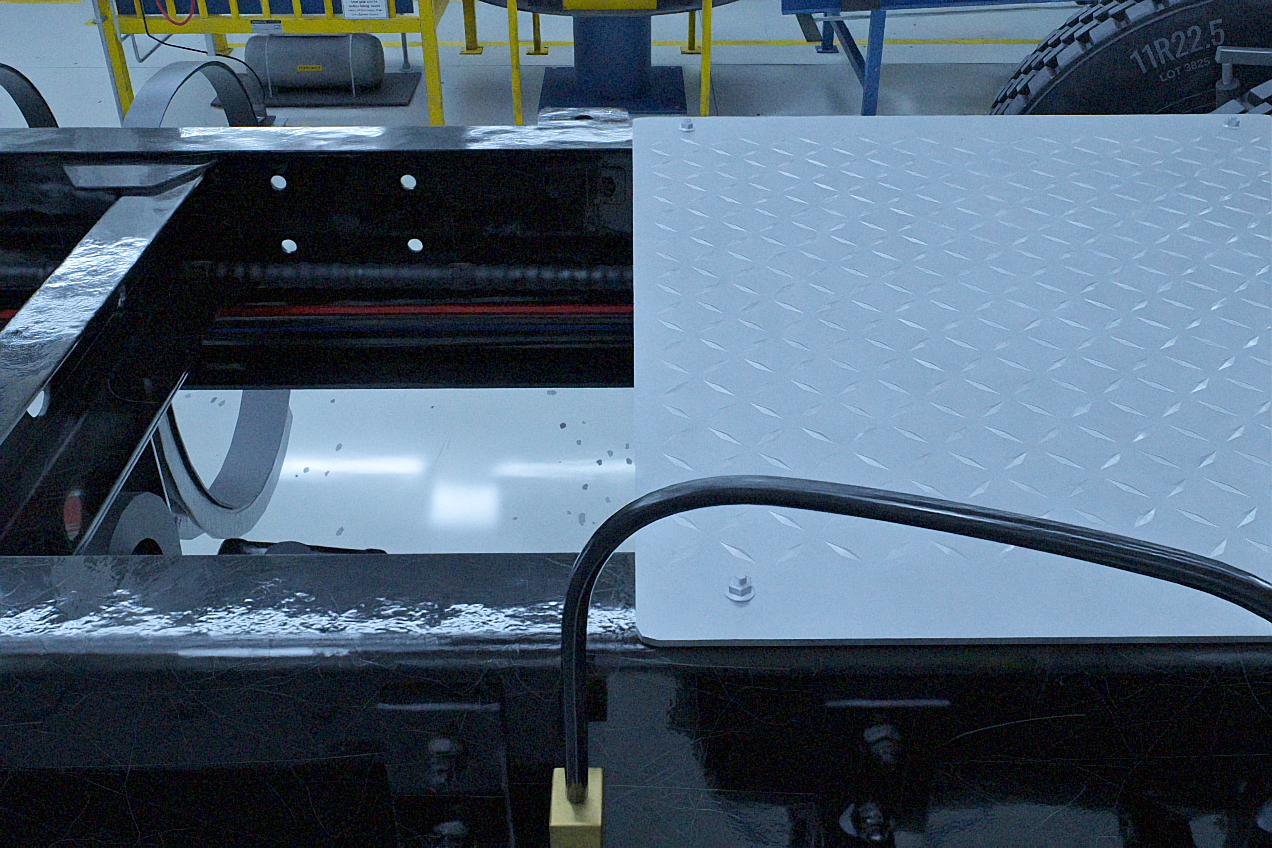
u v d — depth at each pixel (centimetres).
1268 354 95.6
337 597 72.9
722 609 71.1
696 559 74.9
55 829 76.3
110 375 125.2
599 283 145.0
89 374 120.7
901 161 129.6
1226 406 89.3
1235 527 77.4
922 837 75.8
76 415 117.8
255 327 148.4
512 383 150.3
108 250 116.5
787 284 105.8
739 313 101.4
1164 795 75.4
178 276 144.0
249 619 71.3
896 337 98.0
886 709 70.0
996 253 110.6
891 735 70.7
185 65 184.7
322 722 71.6
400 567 75.2
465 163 143.8
